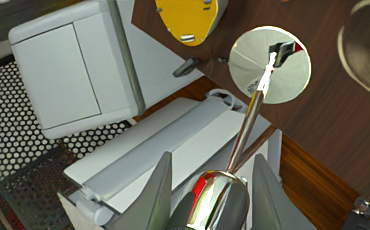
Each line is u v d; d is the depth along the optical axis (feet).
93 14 2.459
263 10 1.279
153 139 3.282
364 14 0.999
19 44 2.439
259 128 3.943
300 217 0.286
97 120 2.817
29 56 2.496
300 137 1.453
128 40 2.717
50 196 4.926
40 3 4.625
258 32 0.759
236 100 4.151
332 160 1.384
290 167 4.703
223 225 0.348
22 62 2.504
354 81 1.151
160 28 1.720
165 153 0.397
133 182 2.795
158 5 1.472
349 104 1.210
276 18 1.258
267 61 0.776
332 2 1.064
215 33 1.502
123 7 2.623
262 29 0.752
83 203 2.700
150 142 3.238
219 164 3.417
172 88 3.198
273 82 0.802
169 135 3.316
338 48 1.137
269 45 0.759
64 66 2.585
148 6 1.699
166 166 0.374
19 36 2.413
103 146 3.359
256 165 0.385
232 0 1.353
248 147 3.600
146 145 3.198
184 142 3.261
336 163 1.375
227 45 1.490
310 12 1.146
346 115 1.240
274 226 0.286
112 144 3.376
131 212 0.298
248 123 0.566
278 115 1.483
